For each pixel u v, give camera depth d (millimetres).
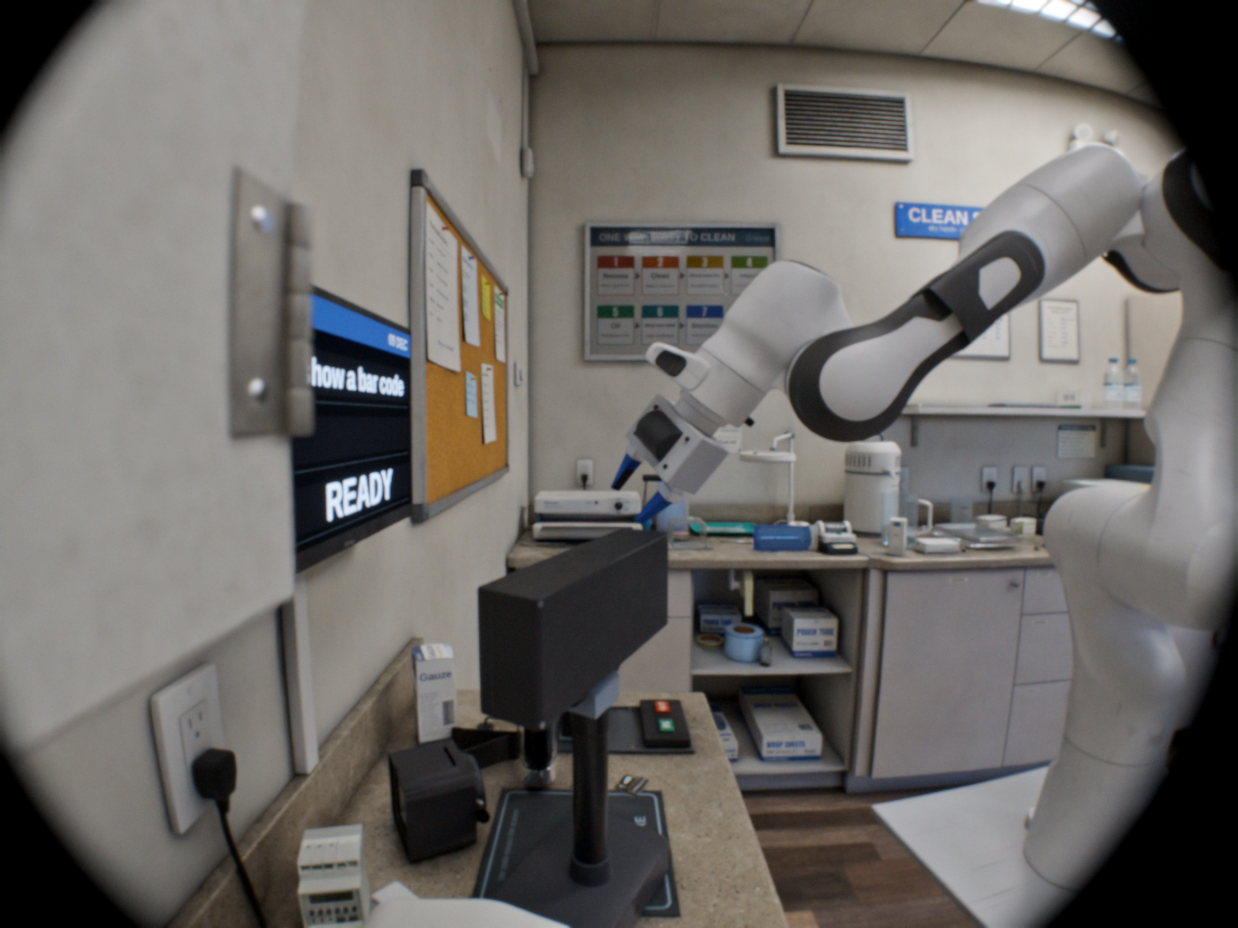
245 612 117
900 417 2476
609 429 2505
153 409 91
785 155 2439
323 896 444
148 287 89
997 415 2465
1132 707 432
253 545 121
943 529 2170
